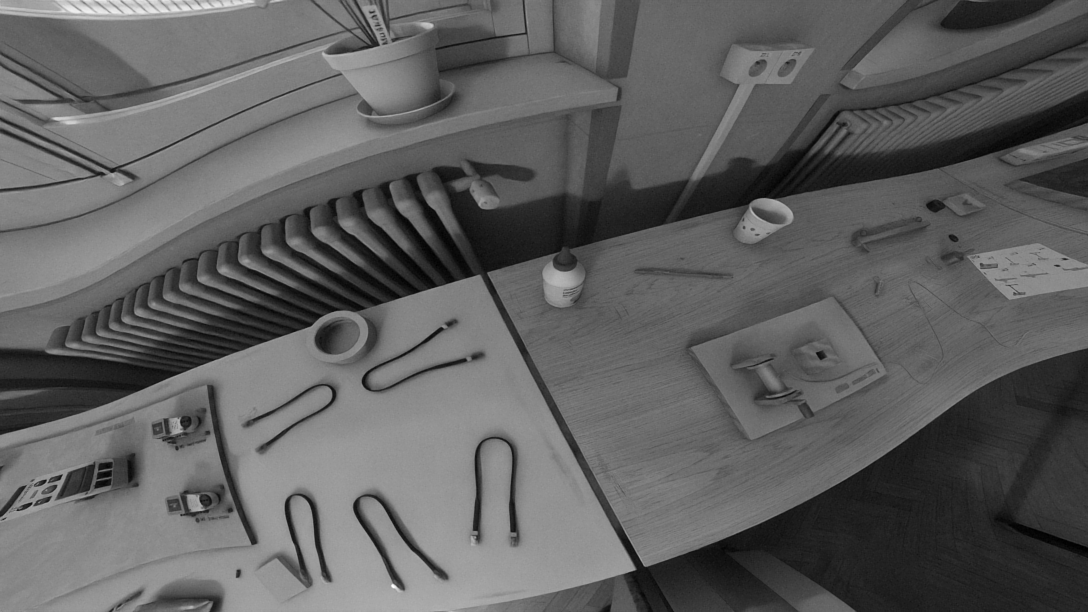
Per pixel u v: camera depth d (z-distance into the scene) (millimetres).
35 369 610
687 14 285
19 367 594
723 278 468
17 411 678
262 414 432
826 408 384
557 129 599
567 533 352
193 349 781
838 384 378
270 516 371
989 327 398
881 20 352
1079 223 469
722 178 760
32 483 341
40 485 338
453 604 318
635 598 565
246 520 367
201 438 409
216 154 407
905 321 419
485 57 430
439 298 486
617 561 333
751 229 447
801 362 388
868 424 368
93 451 404
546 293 429
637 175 660
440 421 415
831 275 459
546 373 431
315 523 364
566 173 743
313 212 558
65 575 333
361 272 775
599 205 740
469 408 419
